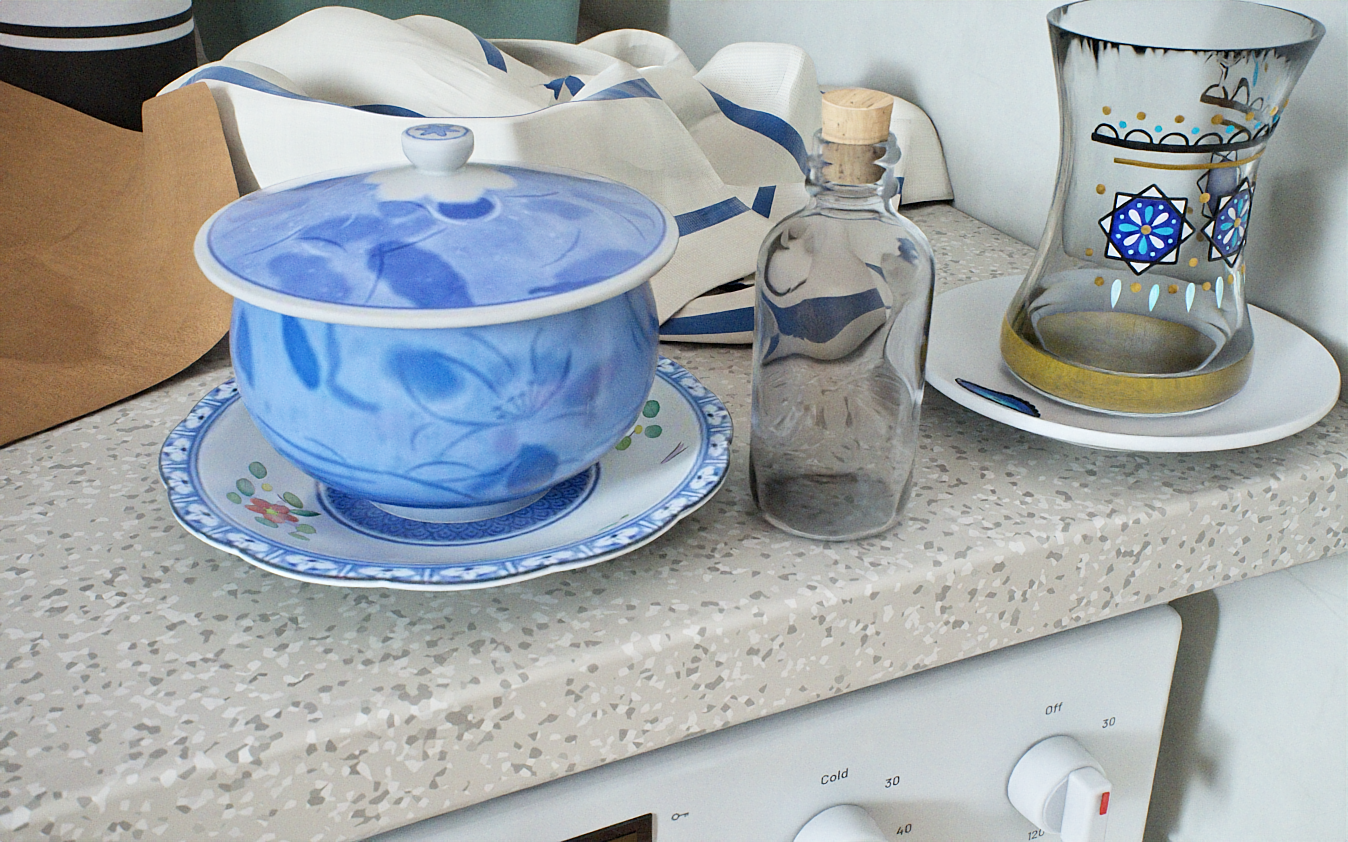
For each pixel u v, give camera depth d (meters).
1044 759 0.446
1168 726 0.514
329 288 0.289
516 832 0.375
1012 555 0.344
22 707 0.287
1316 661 0.448
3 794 0.265
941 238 0.531
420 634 0.308
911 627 0.339
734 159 0.525
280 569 0.297
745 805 0.408
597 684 0.305
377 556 0.316
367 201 0.312
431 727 0.291
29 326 0.444
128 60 0.555
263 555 0.301
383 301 0.285
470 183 0.317
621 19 0.826
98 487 0.362
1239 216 0.375
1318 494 0.382
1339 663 0.441
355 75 0.468
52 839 0.265
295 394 0.302
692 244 0.468
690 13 0.746
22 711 0.286
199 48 0.765
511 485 0.312
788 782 0.412
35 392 0.405
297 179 0.350
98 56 0.549
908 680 0.424
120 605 0.317
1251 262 0.441
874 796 0.430
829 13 0.627
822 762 0.414
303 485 0.349
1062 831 0.448
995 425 0.398
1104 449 0.386
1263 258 0.437
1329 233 0.414
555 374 0.302
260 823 0.283
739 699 0.325
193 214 0.449
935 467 0.376
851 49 0.616
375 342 0.293
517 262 0.297
